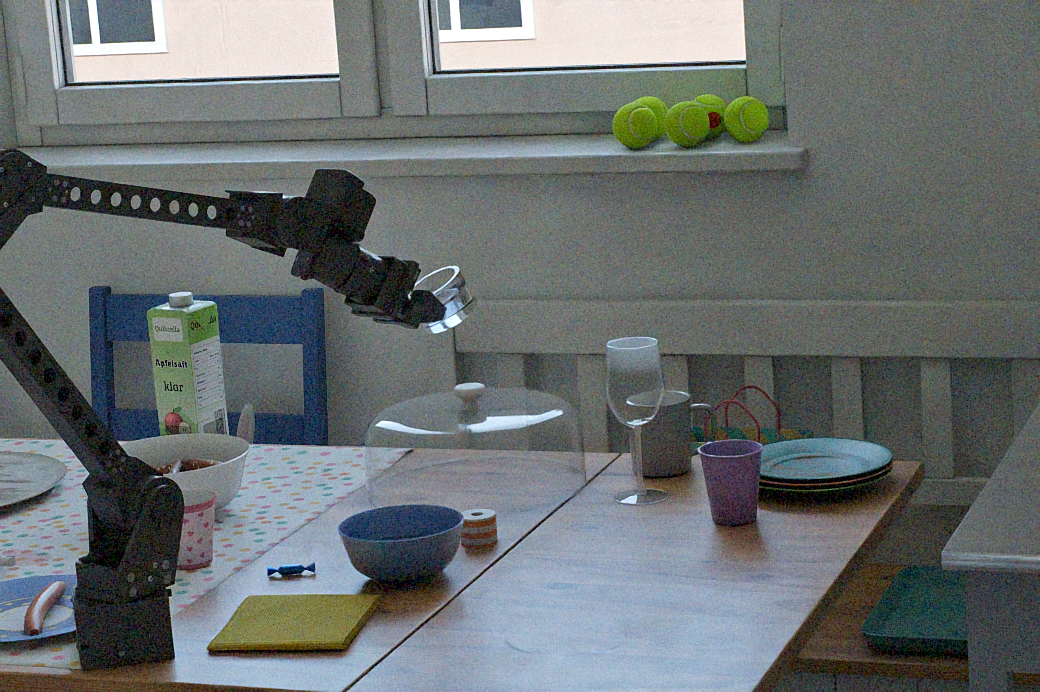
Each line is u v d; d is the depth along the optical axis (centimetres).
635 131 366.0
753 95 375.8
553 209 374.7
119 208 254.2
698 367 372.3
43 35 416.0
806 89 357.0
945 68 349.4
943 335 352.8
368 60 396.5
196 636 265.8
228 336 392.3
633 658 249.3
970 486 356.8
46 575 286.8
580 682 243.6
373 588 277.8
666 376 369.7
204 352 332.1
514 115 392.3
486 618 264.7
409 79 394.8
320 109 401.4
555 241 375.8
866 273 360.0
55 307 409.2
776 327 361.2
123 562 255.7
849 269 360.8
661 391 301.0
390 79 396.0
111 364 402.7
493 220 378.5
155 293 402.0
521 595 271.6
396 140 398.3
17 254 409.5
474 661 251.7
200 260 397.8
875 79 353.2
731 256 366.6
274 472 330.0
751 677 241.7
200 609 274.8
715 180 364.8
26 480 330.5
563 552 285.9
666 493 306.2
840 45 353.8
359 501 313.3
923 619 340.8
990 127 349.0
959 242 354.2
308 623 264.1
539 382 381.9
